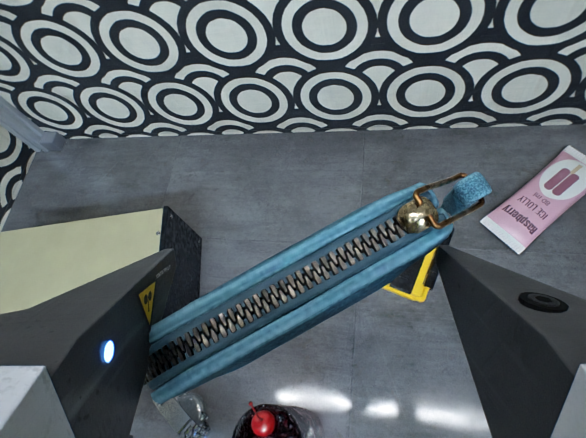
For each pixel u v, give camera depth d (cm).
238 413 52.0
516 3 43.6
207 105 65.5
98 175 74.3
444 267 11.5
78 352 7.1
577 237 52.6
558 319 7.3
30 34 56.1
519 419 7.6
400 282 52.2
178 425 47.7
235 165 68.9
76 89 65.8
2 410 5.5
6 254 56.4
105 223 55.2
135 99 66.3
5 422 5.4
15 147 75.9
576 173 54.1
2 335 7.2
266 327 9.9
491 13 45.0
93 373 7.5
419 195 10.4
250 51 54.1
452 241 55.8
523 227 52.6
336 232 10.3
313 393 51.2
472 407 47.0
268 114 65.7
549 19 44.8
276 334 9.9
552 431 6.6
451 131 63.1
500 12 44.8
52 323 7.6
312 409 50.4
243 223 63.7
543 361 6.8
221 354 9.8
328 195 62.8
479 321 9.3
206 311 10.1
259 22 49.8
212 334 9.7
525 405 7.4
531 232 52.3
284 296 9.8
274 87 59.8
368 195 61.4
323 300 10.0
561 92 54.1
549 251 52.6
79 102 68.8
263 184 66.1
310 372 52.3
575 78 51.8
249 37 52.0
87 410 7.3
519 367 7.6
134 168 73.2
